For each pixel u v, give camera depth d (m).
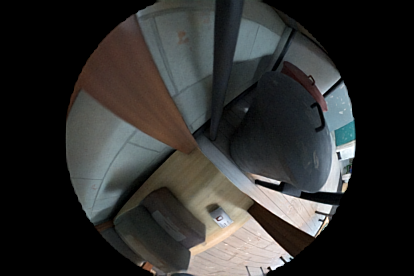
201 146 0.575
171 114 0.132
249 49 0.228
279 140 0.117
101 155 0.106
